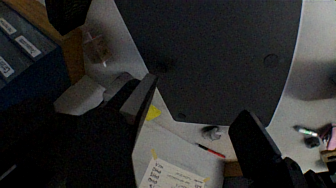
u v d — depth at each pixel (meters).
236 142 0.068
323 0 0.059
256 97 0.157
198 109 0.223
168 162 0.340
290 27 0.081
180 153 0.372
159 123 0.371
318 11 0.068
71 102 0.283
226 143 0.319
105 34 0.199
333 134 0.129
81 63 0.281
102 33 0.200
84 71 0.317
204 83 0.176
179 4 0.109
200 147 0.371
